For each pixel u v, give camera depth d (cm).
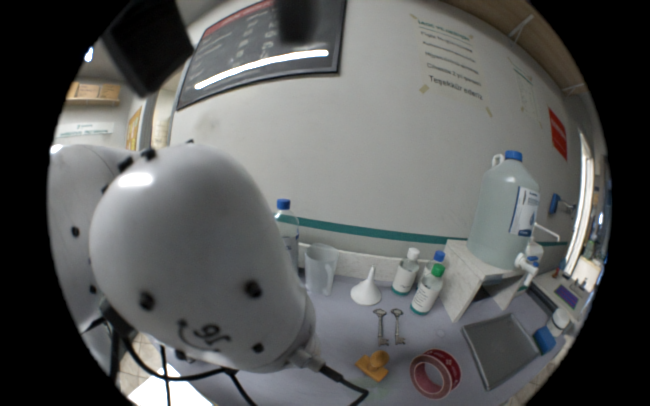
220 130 52.0
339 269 48.9
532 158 28.5
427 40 30.8
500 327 16.6
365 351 22.5
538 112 21.0
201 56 46.2
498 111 30.5
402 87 38.0
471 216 40.7
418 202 44.0
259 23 38.4
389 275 46.2
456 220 42.2
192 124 54.7
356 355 21.6
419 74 35.7
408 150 41.8
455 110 35.7
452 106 35.6
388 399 10.9
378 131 42.5
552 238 27.1
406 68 36.1
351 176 46.4
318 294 39.7
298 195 50.5
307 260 50.4
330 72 40.2
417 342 22.9
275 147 49.0
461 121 36.0
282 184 50.9
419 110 38.6
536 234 32.1
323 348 23.2
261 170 51.4
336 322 30.5
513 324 14.4
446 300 32.5
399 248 47.6
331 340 25.3
